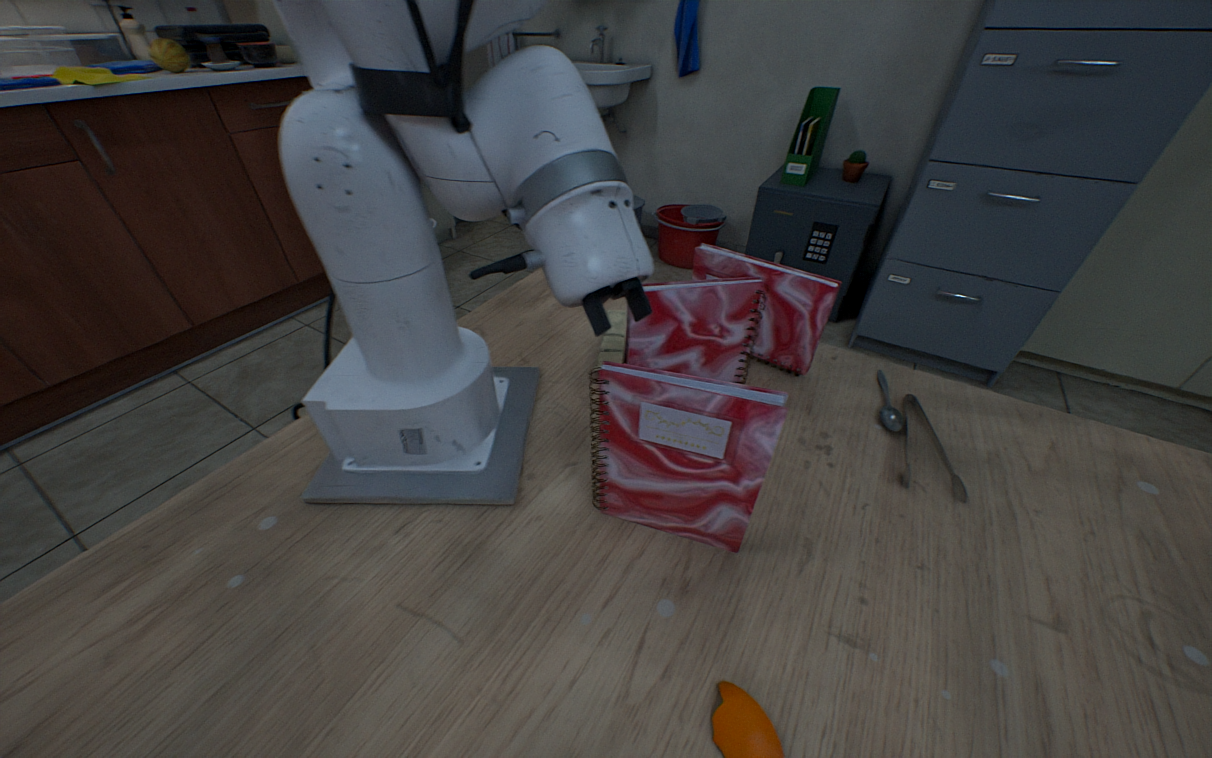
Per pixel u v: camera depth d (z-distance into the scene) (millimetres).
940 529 361
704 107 2128
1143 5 994
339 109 256
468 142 269
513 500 378
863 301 2001
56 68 1278
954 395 486
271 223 1758
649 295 359
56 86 1210
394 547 352
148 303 1524
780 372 519
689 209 2298
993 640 298
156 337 1572
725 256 487
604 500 362
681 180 2375
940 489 391
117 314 1468
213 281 1659
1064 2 1047
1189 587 324
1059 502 380
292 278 1889
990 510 375
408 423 362
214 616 313
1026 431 444
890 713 267
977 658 289
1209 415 1473
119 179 1373
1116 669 284
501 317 617
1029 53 1117
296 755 254
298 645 298
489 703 272
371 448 381
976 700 272
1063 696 273
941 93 1677
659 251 2408
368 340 340
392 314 325
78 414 1512
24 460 1357
